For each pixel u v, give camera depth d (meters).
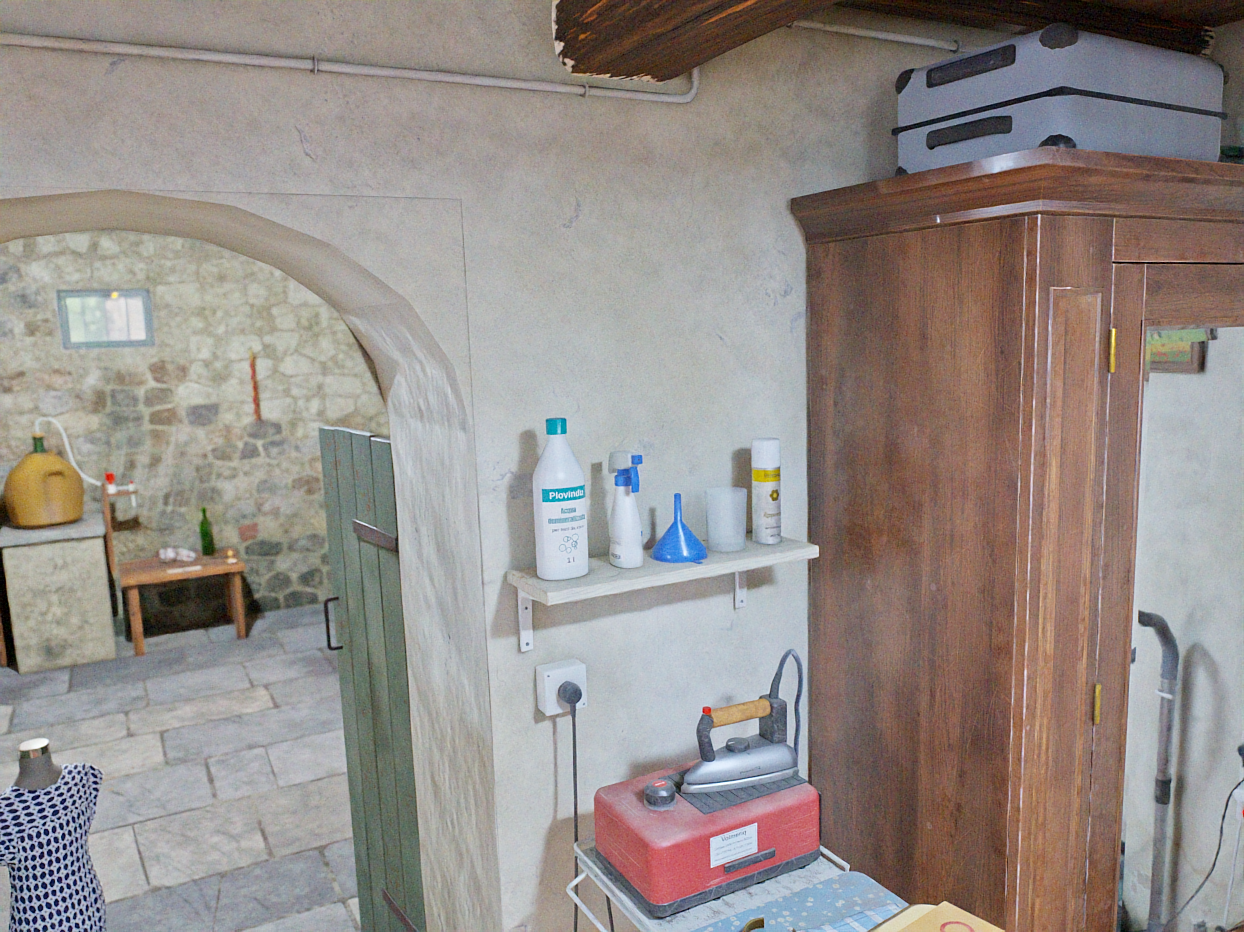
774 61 1.873
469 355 1.650
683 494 1.889
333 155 1.502
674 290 1.826
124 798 3.802
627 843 1.559
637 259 1.781
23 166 1.312
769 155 1.894
